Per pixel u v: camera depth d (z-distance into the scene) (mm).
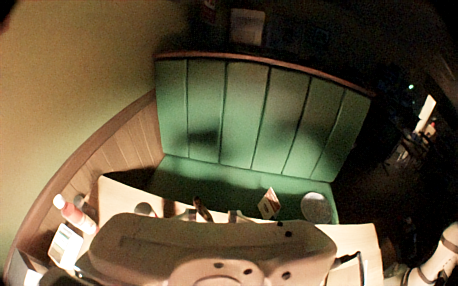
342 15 2248
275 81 603
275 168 852
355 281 158
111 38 360
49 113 227
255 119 719
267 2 2668
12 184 112
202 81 663
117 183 438
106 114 465
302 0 2370
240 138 791
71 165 321
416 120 2532
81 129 361
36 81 155
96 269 57
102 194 396
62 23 151
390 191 1262
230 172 884
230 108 713
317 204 718
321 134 685
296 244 102
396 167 1635
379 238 841
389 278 190
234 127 763
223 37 1918
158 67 651
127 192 419
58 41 172
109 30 333
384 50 2294
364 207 1142
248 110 702
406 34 1077
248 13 1705
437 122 2288
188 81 674
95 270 56
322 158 755
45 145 228
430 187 1007
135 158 698
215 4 1184
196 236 107
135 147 688
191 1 767
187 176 839
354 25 2288
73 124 324
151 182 793
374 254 257
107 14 285
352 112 581
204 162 940
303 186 822
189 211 168
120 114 523
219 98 695
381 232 882
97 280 50
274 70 578
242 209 706
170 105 758
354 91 529
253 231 120
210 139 828
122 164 603
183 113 771
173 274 69
